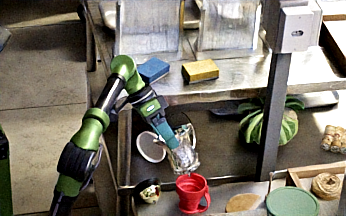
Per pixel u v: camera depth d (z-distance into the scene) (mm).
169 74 2719
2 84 4128
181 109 2818
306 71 2765
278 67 2568
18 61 4281
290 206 2107
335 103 3212
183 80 2697
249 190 2717
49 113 3972
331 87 2750
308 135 3075
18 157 3727
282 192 2144
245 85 2692
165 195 2683
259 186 2734
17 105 4008
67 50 4375
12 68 4233
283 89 2618
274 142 2727
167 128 2306
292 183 2636
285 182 2754
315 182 2614
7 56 4310
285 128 2902
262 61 2798
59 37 4463
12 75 4188
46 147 3787
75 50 4378
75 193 2133
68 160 2087
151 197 2617
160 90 2652
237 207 2612
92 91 3219
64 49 4381
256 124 2942
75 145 2112
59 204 2141
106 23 2855
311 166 2680
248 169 2919
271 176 2619
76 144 2109
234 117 3136
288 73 2588
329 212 2210
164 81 2689
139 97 2304
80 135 2121
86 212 3488
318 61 2812
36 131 3868
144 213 2618
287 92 2725
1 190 2327
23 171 3660
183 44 2854
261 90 2699
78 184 2124
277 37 2486
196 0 2995
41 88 4118
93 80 3273
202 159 2949
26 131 3865
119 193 2831
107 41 2848
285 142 2905
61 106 4017
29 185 3595
